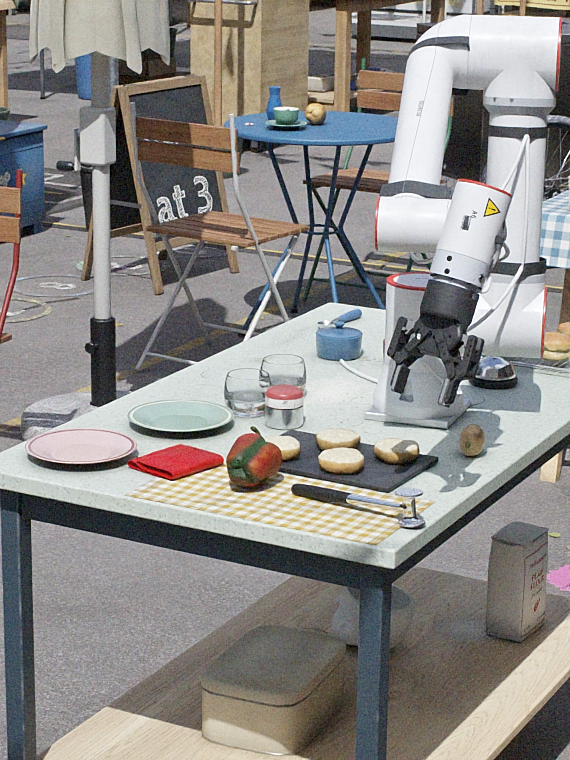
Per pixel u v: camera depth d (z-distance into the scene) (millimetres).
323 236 7075
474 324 2966
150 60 12505
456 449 2970
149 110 7132
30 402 5785
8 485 2835
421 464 2870
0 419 5616
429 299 2635
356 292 7214
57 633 4140
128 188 7328
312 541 2607
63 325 6677
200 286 7271
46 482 2801
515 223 3013
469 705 3284
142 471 2842
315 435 2999
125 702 3276
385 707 2680
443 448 2974
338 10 10822
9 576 2917
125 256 7744
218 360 3444
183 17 17403
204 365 3411
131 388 5944
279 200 8964
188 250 7883
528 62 2955
